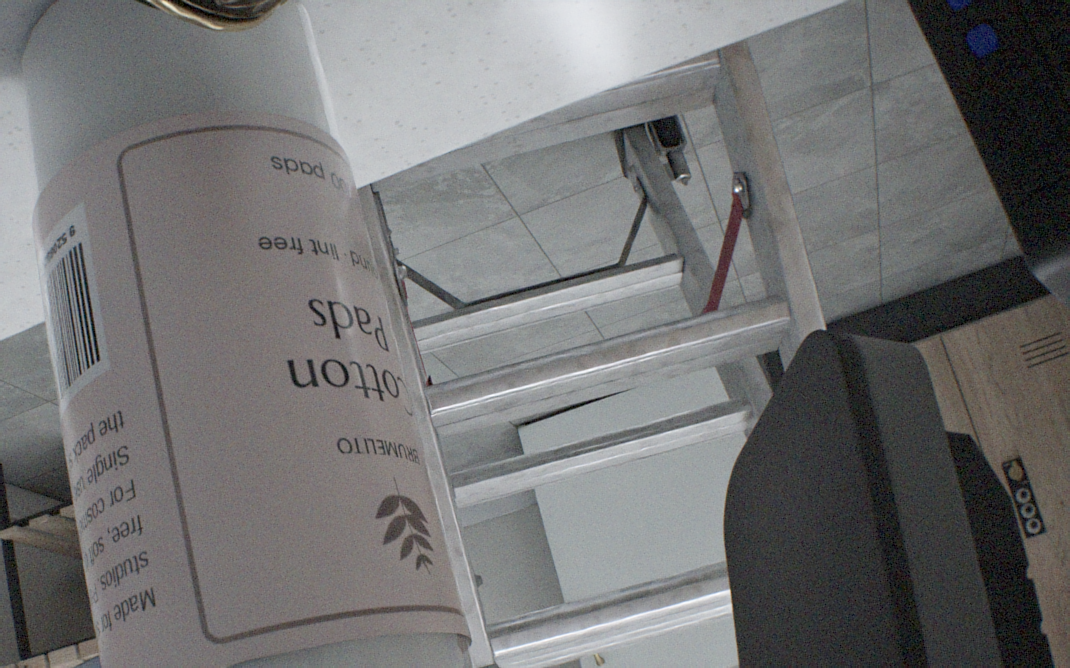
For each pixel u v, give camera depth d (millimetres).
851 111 1982
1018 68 176
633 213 2177
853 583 76
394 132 325
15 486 2745
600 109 1270
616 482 2971
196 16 189
